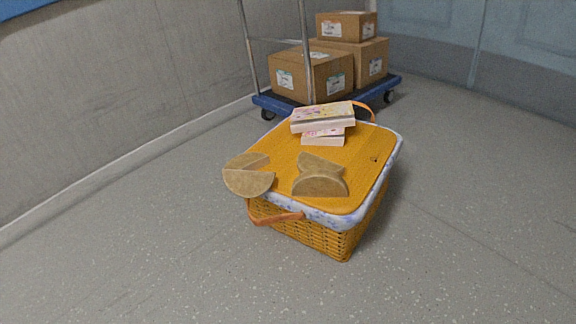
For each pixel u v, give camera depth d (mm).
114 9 848
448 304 554
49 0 650
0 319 582
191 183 1076
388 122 1272
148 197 1036
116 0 836
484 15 1186
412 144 1102
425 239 720
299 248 766
